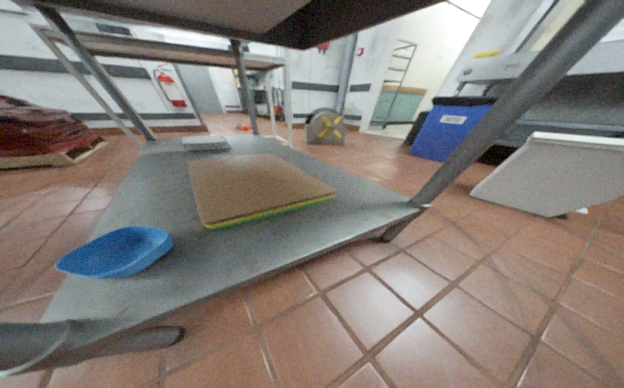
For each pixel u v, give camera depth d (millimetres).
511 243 592
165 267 243
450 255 535
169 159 672
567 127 1041
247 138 1094
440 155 1404
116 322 182
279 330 347
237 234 307
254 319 364
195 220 339
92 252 238
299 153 809
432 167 1309
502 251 557
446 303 404
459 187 995
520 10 1241
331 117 1678
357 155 1560
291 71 2329
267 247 282
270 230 319
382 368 301
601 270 502
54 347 153
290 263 261
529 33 1249
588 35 166
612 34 1795
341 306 391
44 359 149
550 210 722
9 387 269
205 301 220
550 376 298
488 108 1056
